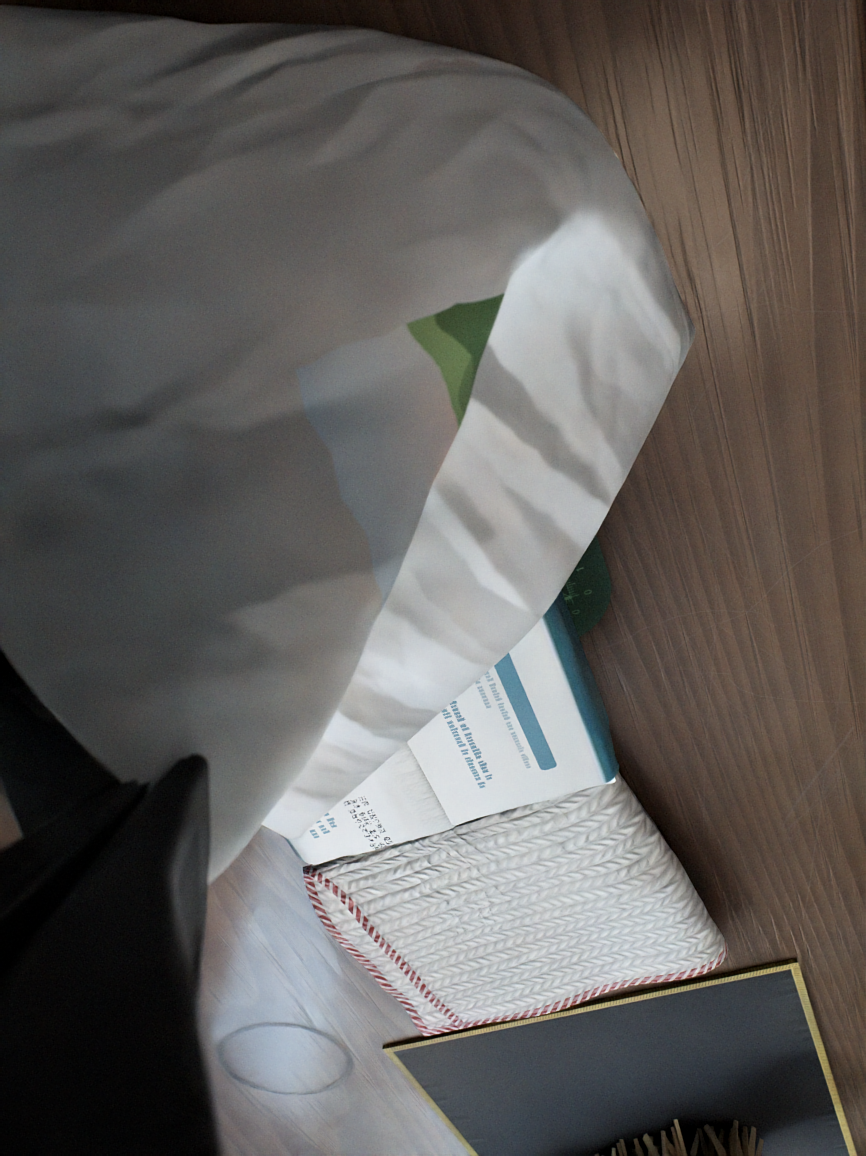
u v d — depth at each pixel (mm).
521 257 135
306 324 126
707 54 191
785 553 263
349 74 139
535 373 183
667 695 296
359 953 361
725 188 206
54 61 137
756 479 249
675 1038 414
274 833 340
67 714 87
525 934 345
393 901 334
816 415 238
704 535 260
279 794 111
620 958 353
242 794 104
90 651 95
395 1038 423
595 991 367
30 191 127
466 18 188
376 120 135
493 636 203
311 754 116
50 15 143
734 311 222
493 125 137
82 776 116
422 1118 468
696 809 327
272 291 127
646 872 315
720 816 329
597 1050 421
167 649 103
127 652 98
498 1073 436
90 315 122
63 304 122
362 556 120
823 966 382
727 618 277
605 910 329
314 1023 417
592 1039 416
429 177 131
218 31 147
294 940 380
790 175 204
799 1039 412
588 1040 416
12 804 88
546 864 315
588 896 325
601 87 195
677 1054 422
